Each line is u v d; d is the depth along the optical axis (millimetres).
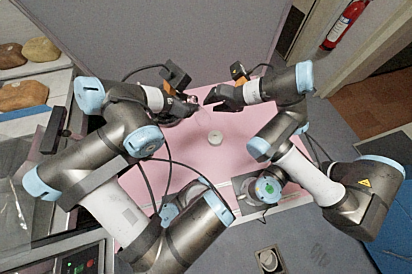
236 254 1180
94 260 625
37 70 853
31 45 845
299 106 282
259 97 304
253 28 666
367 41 1199
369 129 1656
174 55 687
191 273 1134
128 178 680
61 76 803
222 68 832
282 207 617
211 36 650
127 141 195
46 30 480
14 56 822
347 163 305
